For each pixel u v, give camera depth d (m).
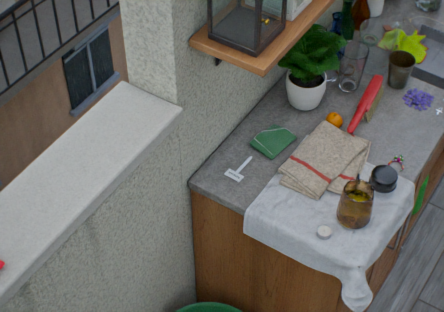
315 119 2.166
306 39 2.084
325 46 2.079
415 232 2.874
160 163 1.834
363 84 2.269
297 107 2.181
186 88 1.784
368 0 2.450
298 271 2.011
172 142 1.843
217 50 1.650
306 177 1.976
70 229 1.551
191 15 1.652
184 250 2.219
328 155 2.025
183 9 1.610
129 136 1.707
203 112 1.924
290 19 1.716
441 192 3.010
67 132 1.717
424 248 2.822
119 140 1.699
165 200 1.952
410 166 2.041
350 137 2.064
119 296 1.955
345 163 2.008
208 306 2.248
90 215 1.641
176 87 1.739
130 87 1.820
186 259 2.265
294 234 1.886
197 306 2.245
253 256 2.094
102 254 1.770
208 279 2.344
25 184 1.611
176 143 1.864
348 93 2.241
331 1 1.789
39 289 1.581
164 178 1.890
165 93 1.776
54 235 1.518
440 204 2.968
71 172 1.634
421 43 2.401
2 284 1.436
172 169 1.909
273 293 2.167
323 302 2.042
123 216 1.782
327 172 1.982
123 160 1.657
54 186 1.607
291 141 2.093
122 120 1.742
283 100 2.220
